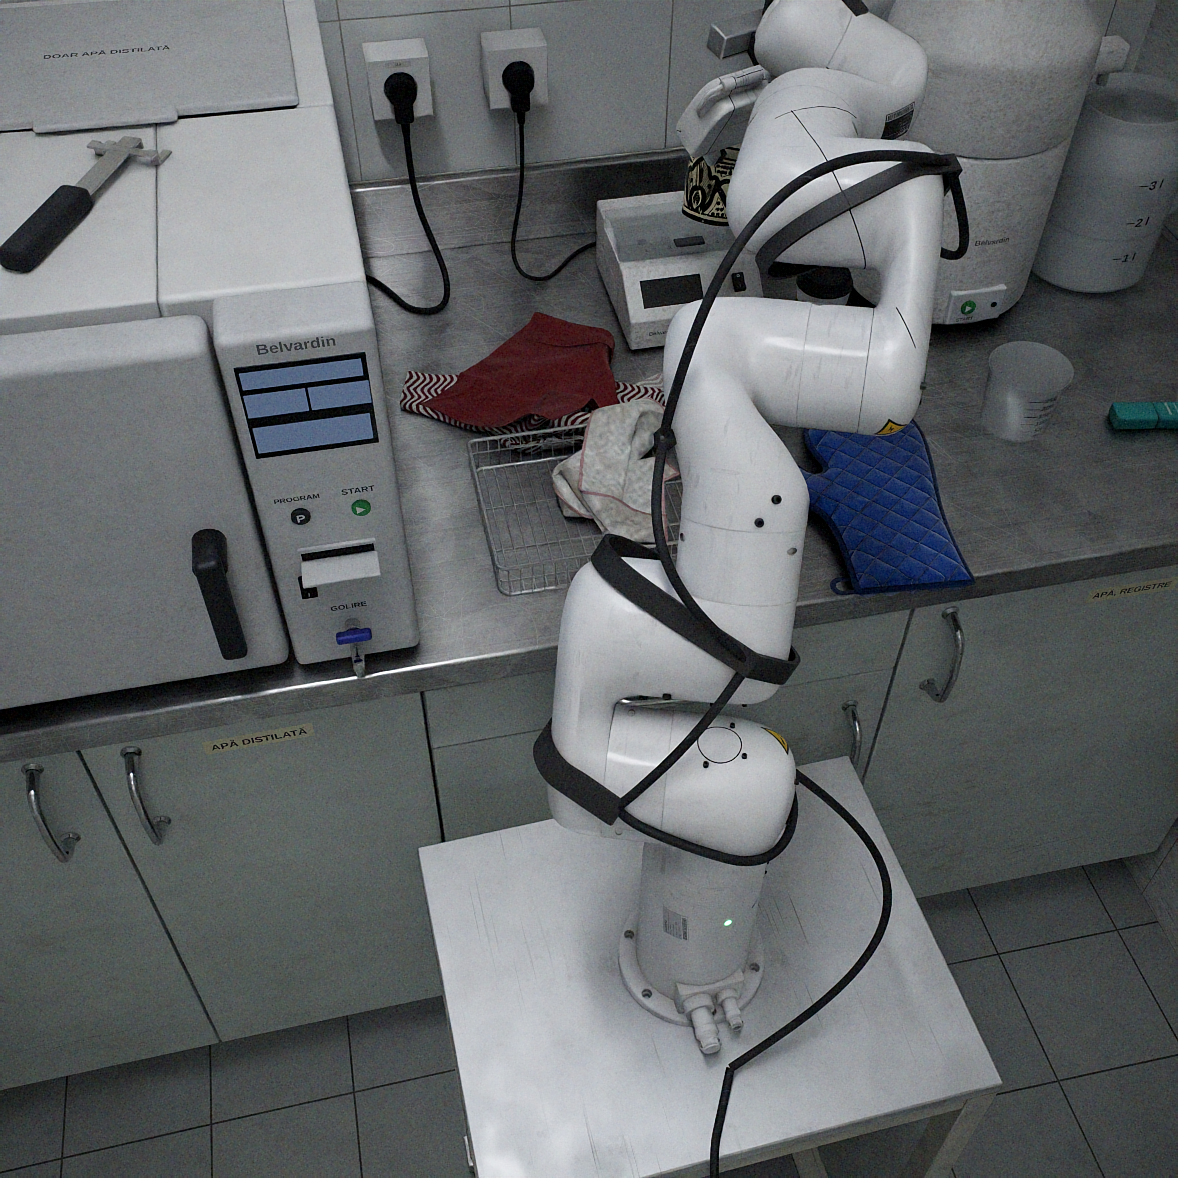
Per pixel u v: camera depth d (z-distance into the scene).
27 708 1.210
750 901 0.976
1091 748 1.727
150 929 1.545
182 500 1.037
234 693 1.224
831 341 0.845
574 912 1.143
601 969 1.107
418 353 1.575
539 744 0.905
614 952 1.117
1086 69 1.398
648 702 1.359
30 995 1.593
